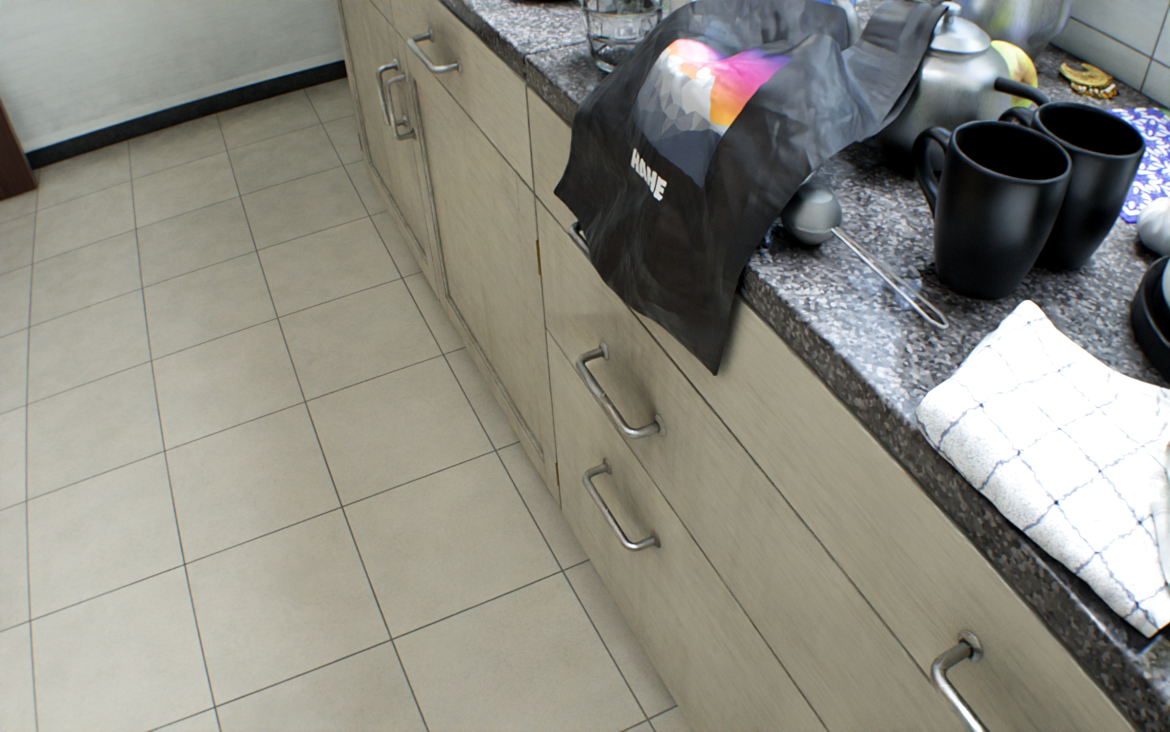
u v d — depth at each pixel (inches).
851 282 24.06
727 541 32.74
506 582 57.21
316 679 52.15
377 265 81.93
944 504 19.88
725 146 24.71
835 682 28.13
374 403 69.02
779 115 23.88
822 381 23.30
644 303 29.12
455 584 57.13
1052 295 23.64
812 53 24.11
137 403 69.50
